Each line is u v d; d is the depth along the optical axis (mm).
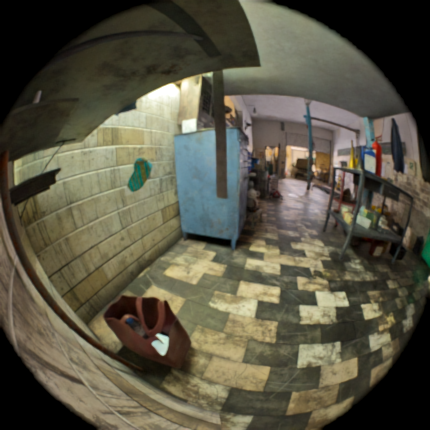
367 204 1169
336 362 257
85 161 523
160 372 393
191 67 165
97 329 529
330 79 454
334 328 465
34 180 132
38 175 140
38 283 111
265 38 276
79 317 493
